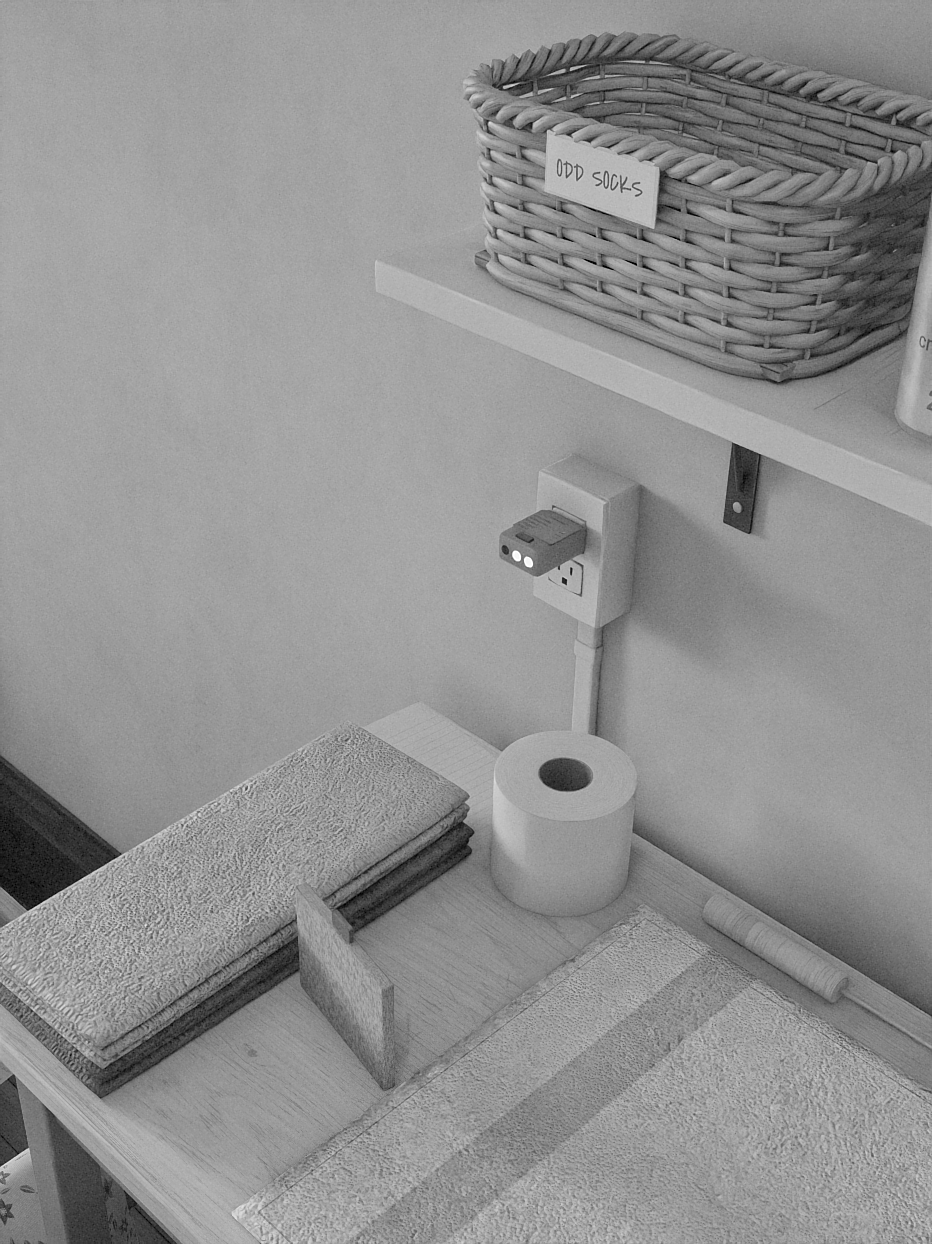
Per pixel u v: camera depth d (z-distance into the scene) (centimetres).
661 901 132.9
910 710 117.6
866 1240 106.7
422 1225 107.0
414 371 141.9
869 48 100.1
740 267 88.5
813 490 116.2
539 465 135.3
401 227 136.0
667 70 106.9
